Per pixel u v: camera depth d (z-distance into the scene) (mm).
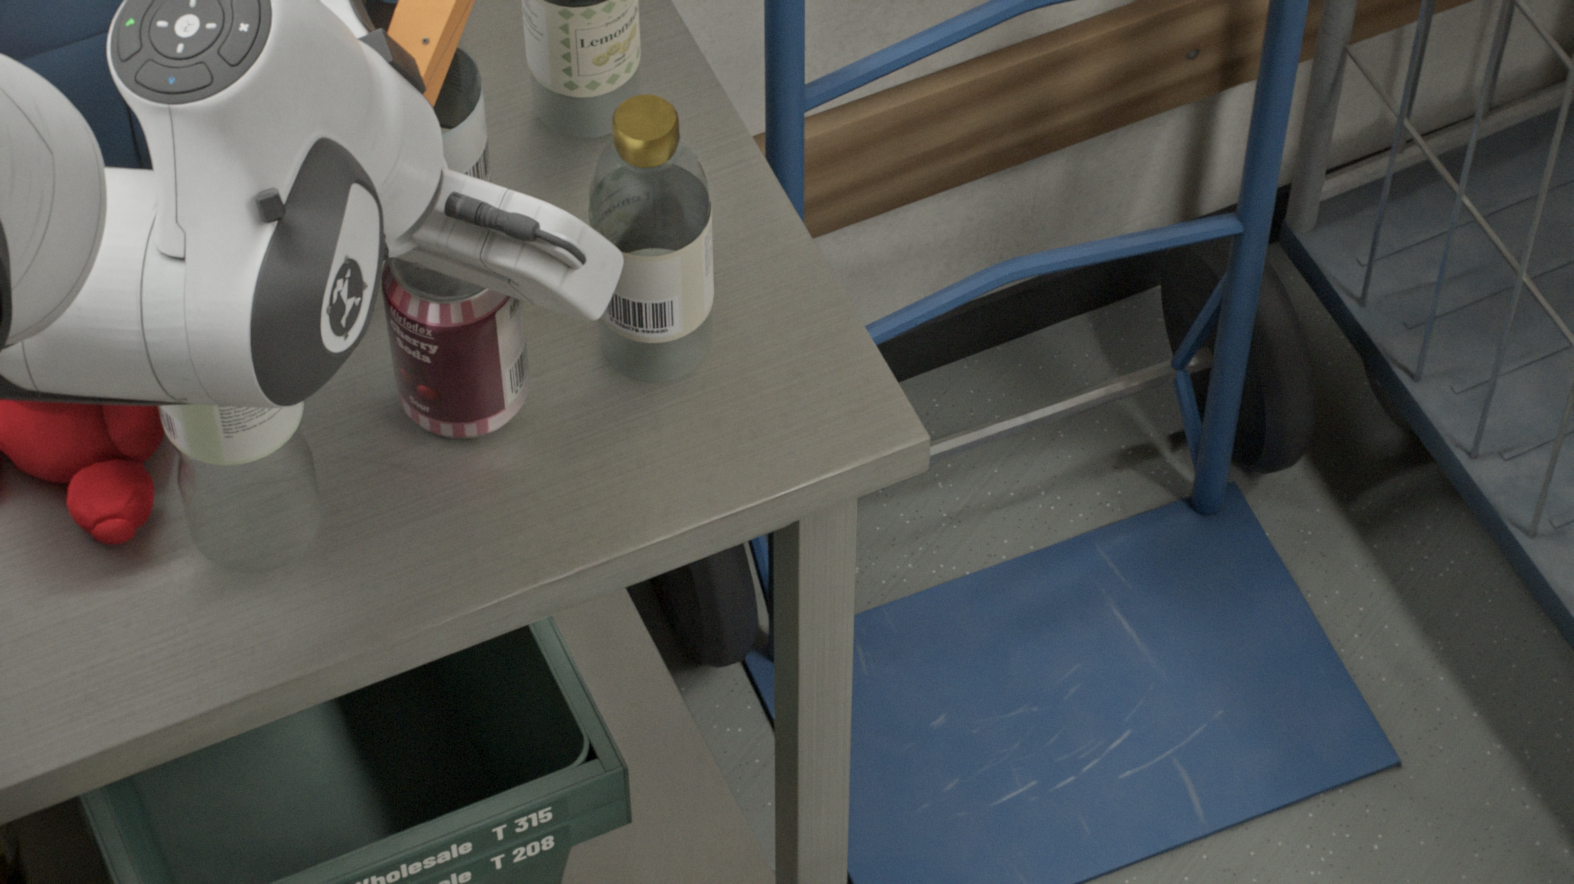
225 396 1534
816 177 2681
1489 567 2864
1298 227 2824
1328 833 2730
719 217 1936
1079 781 2745
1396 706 2792
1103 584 2844
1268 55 2445
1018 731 2770
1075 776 2748
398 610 1798
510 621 1819
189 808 2447
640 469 1845
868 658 2806
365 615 1796
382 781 2459
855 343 1890
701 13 2518
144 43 1502
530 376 1878
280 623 1794
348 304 1542
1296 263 2842
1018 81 2697
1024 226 2884
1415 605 2844
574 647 2562
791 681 2051
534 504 1833
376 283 1563
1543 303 2524
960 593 2839
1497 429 2723
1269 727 2772
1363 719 2776
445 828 2193
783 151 2306
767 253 1923
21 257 1283
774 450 1852
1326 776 2748
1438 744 2774
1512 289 2797
